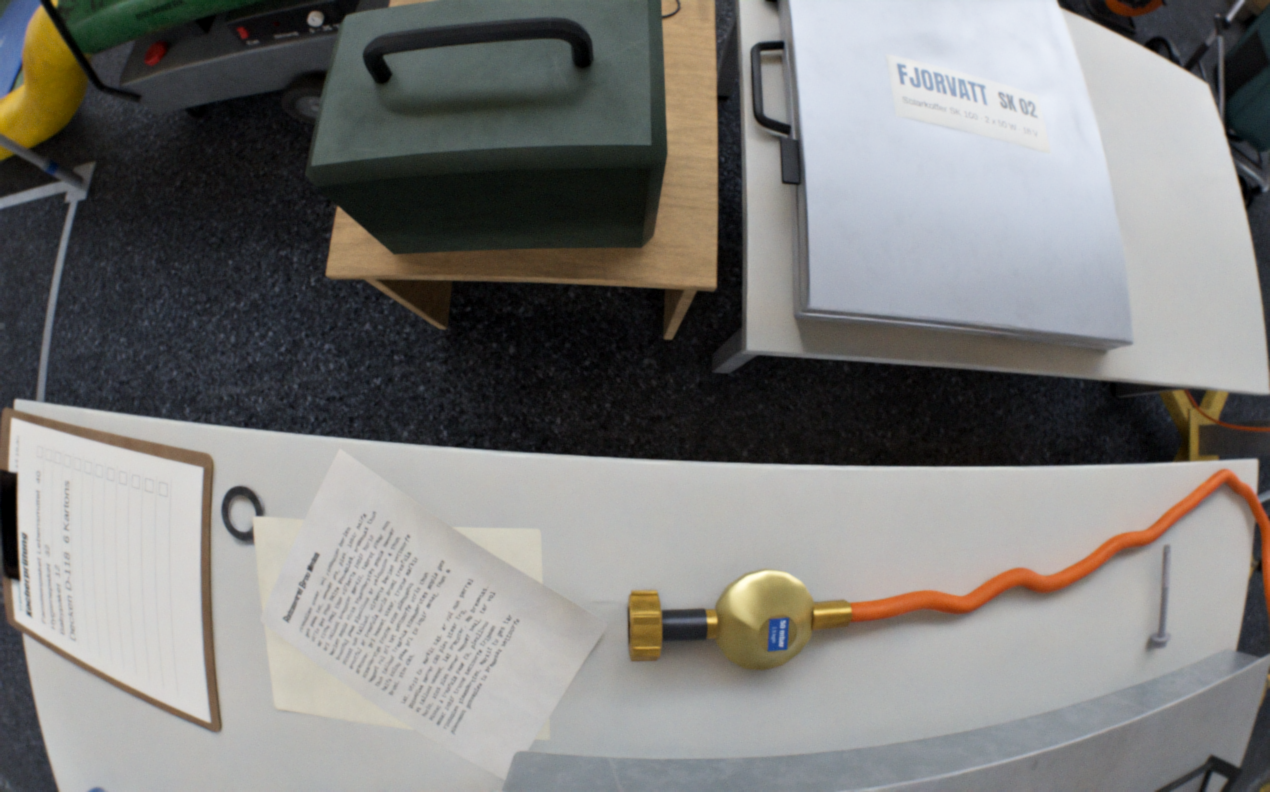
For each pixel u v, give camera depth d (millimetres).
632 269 665
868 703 347
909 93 633
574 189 494
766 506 362
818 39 640
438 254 666
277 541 354
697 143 683
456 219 554
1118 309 609
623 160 448
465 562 355
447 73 447
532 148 441
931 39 645
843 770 292
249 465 361
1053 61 649
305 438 364
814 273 607
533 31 398
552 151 443
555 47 450
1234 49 863
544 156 445
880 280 607
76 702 334
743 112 694
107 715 334
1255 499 347
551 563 357
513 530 358
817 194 616
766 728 346
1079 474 364
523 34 400
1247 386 660
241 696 342
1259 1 1142
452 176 457
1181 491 362
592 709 347
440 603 352
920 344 659
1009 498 362
